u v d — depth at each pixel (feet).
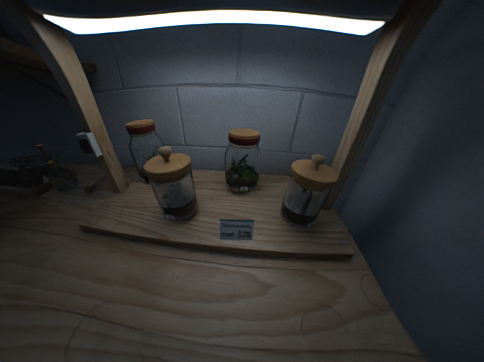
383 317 0.633
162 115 1.551
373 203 1.531
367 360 0.513
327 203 1.188
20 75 1.340
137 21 0.612
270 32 1.057
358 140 0.854
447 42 0.908
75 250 0.873
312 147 1.639
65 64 0.724
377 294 0.727
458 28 0.881
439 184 0.893
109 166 1.158
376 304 0.685
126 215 1.094
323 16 0.535
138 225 1.022
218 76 1.297
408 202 1.117
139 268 0.834
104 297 0.675
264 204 1.275
